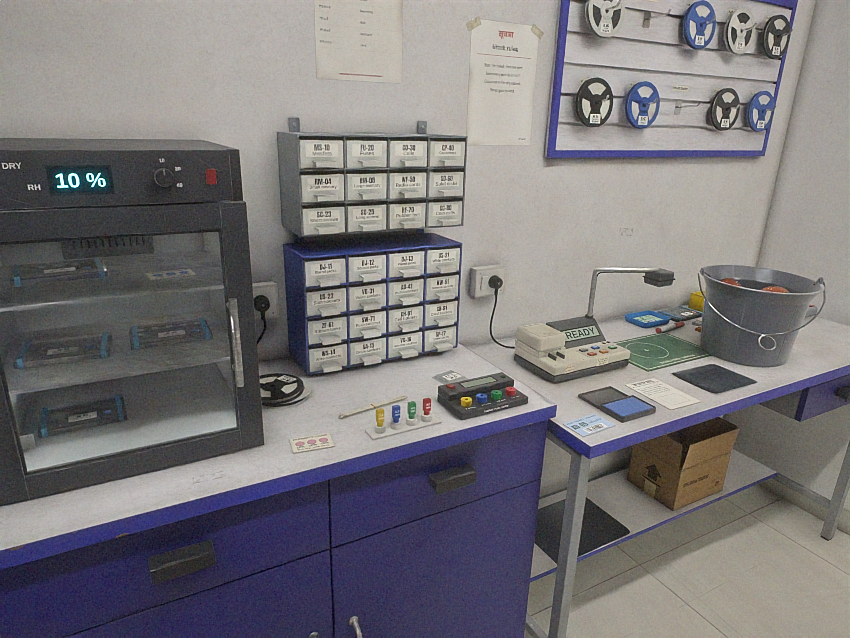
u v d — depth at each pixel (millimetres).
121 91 1112
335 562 1104
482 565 1316
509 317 1762
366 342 1370
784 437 2301
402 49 1350
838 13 1938
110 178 806
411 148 1273
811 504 2240
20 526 834
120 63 1097
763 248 2271
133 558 905
